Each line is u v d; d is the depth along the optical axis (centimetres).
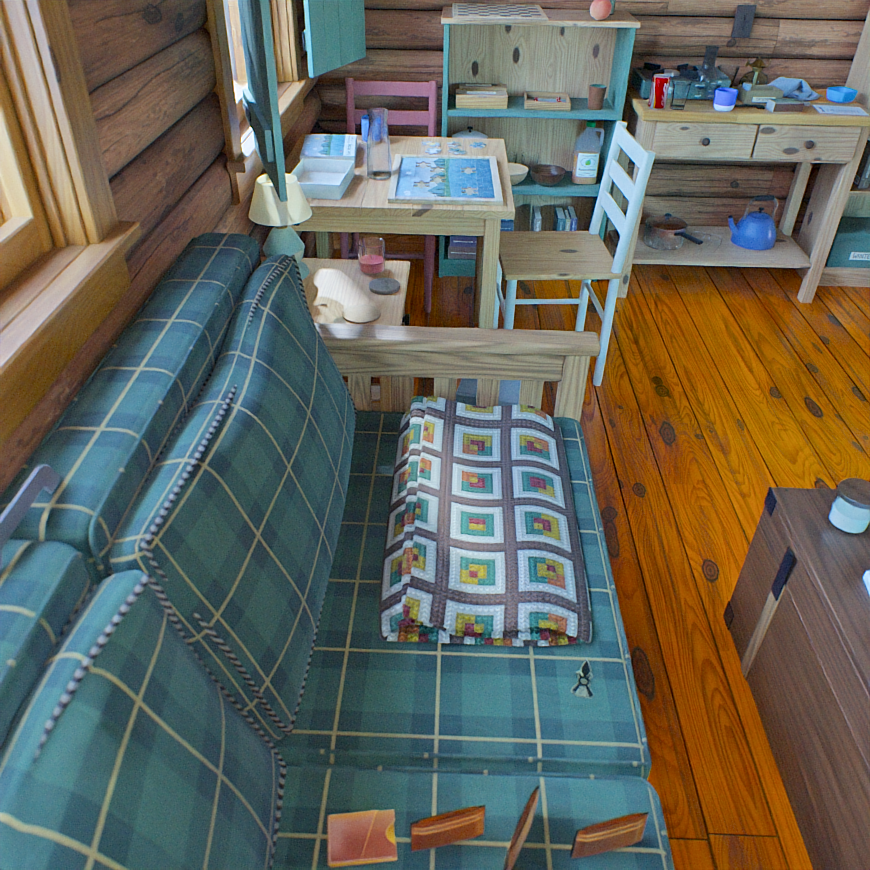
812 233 355.6
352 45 303.5
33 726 73.5
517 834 103.3
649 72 317.7
